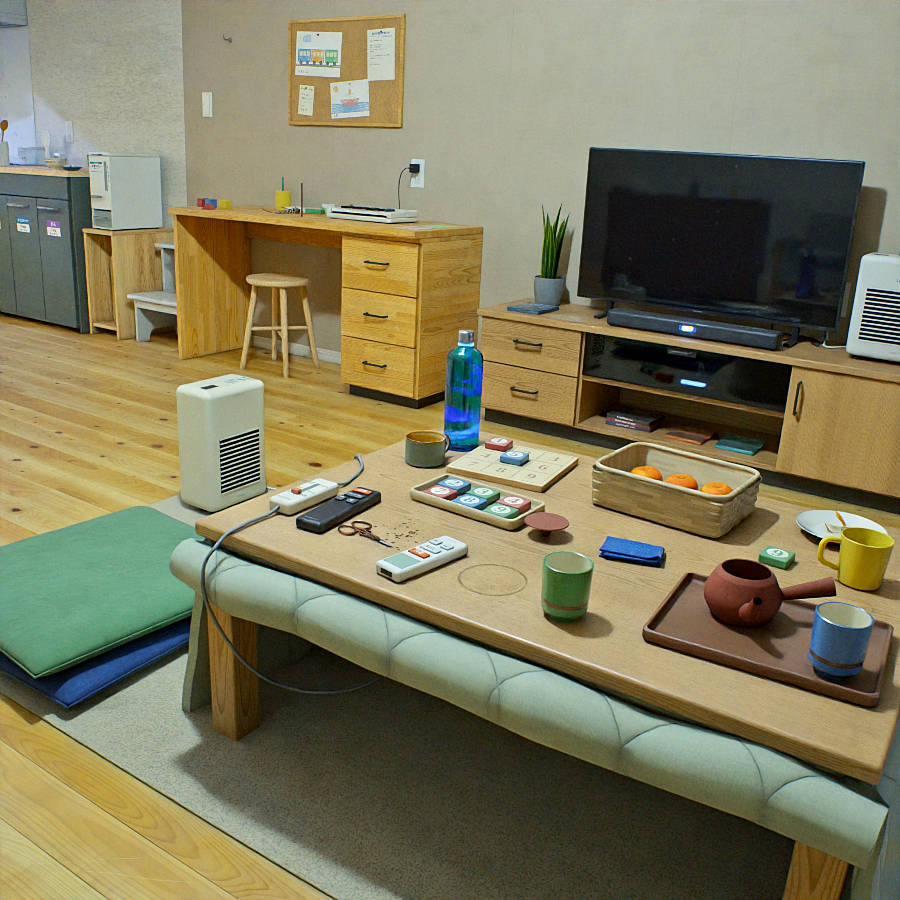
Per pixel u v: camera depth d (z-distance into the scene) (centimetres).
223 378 251.9
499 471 170.6
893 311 269.7
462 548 135.8
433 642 118.8
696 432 320.3
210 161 452.7
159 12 448.5
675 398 345.4
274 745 154.1
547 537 145.2
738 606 116.1
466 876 127.6
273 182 432.8
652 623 117.0
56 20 493.8
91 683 161.5
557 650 111.7
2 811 135.1
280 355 447.7
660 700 104.5
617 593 127.4
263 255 447.6
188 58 444.7
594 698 107.6
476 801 143.1
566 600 116.4
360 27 383.4
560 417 329.5
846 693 102.7
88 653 163.0
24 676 163.3
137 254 462.7
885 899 114.7
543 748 157.1
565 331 320.1
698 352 336.1
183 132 458.7
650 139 327.8
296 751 152.9
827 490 287.1
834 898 99.0
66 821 134.0
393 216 363.3
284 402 365.3
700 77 312.7
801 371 278.2
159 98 462.7
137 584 183.1
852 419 273.1
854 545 129.9
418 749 155.2
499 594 125.4
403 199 393.8
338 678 175.1
